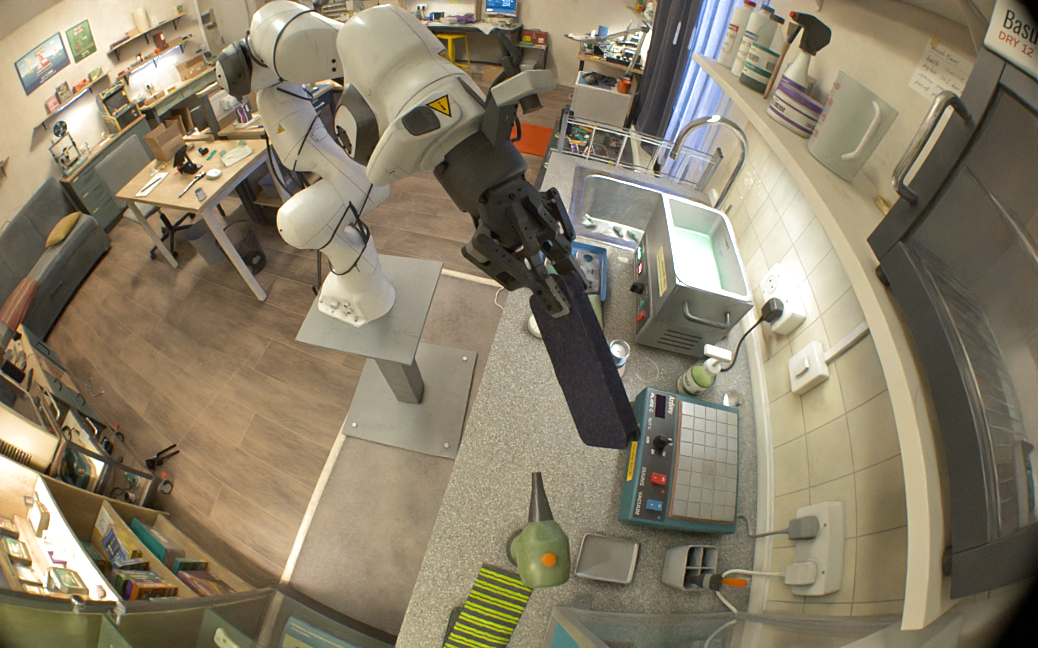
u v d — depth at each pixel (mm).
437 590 407
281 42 318
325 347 811
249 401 1374
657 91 1654
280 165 2001
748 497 488
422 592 403
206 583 711
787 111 370
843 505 288
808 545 293
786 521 393
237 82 400
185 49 2414
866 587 172
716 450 484
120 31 1441
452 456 1311
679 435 507
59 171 1443
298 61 345
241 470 1176
